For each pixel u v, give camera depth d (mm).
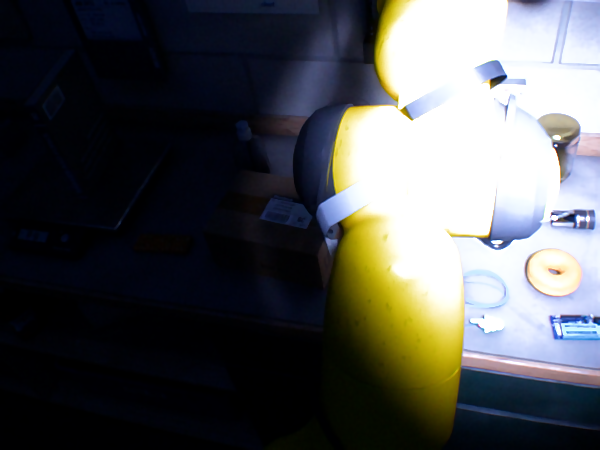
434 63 438
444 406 427
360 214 443
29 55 1502
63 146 1219
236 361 1216
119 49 1338
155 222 1289
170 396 1690
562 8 1065
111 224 1240
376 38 475
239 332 1117
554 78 1172
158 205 1327
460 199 433
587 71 1142
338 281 418
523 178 420
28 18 1412
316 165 463
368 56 1163
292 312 1073
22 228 1277
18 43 1482
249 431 1716
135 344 1544
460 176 429
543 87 1193
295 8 1197
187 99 1475
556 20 1084
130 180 1337
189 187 1359
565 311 1004
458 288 409
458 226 449
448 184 432
